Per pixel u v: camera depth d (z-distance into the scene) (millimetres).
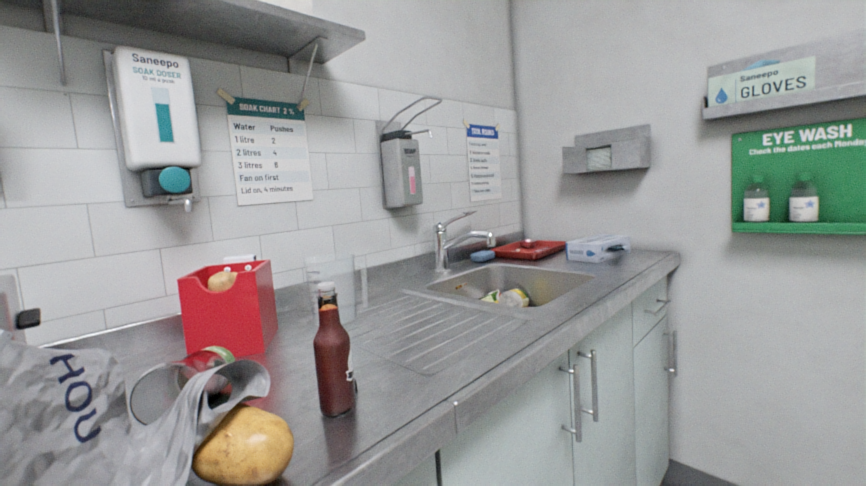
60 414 304
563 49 1507
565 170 1439
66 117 672
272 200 928
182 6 678
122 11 680
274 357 676
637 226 1390
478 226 1504
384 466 408
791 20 1048
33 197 645
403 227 1229
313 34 835
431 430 458
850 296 1030
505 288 1317
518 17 1629
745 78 1077
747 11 1109
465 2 1440
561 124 1550
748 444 1230
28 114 640
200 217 821
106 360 362
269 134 920
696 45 1204
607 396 956
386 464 409
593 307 811
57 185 665
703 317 1277
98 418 336
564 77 1518
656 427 1267
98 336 703
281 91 942
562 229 1600
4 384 276
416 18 1265
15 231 631
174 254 789
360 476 386
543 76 1580
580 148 1389
